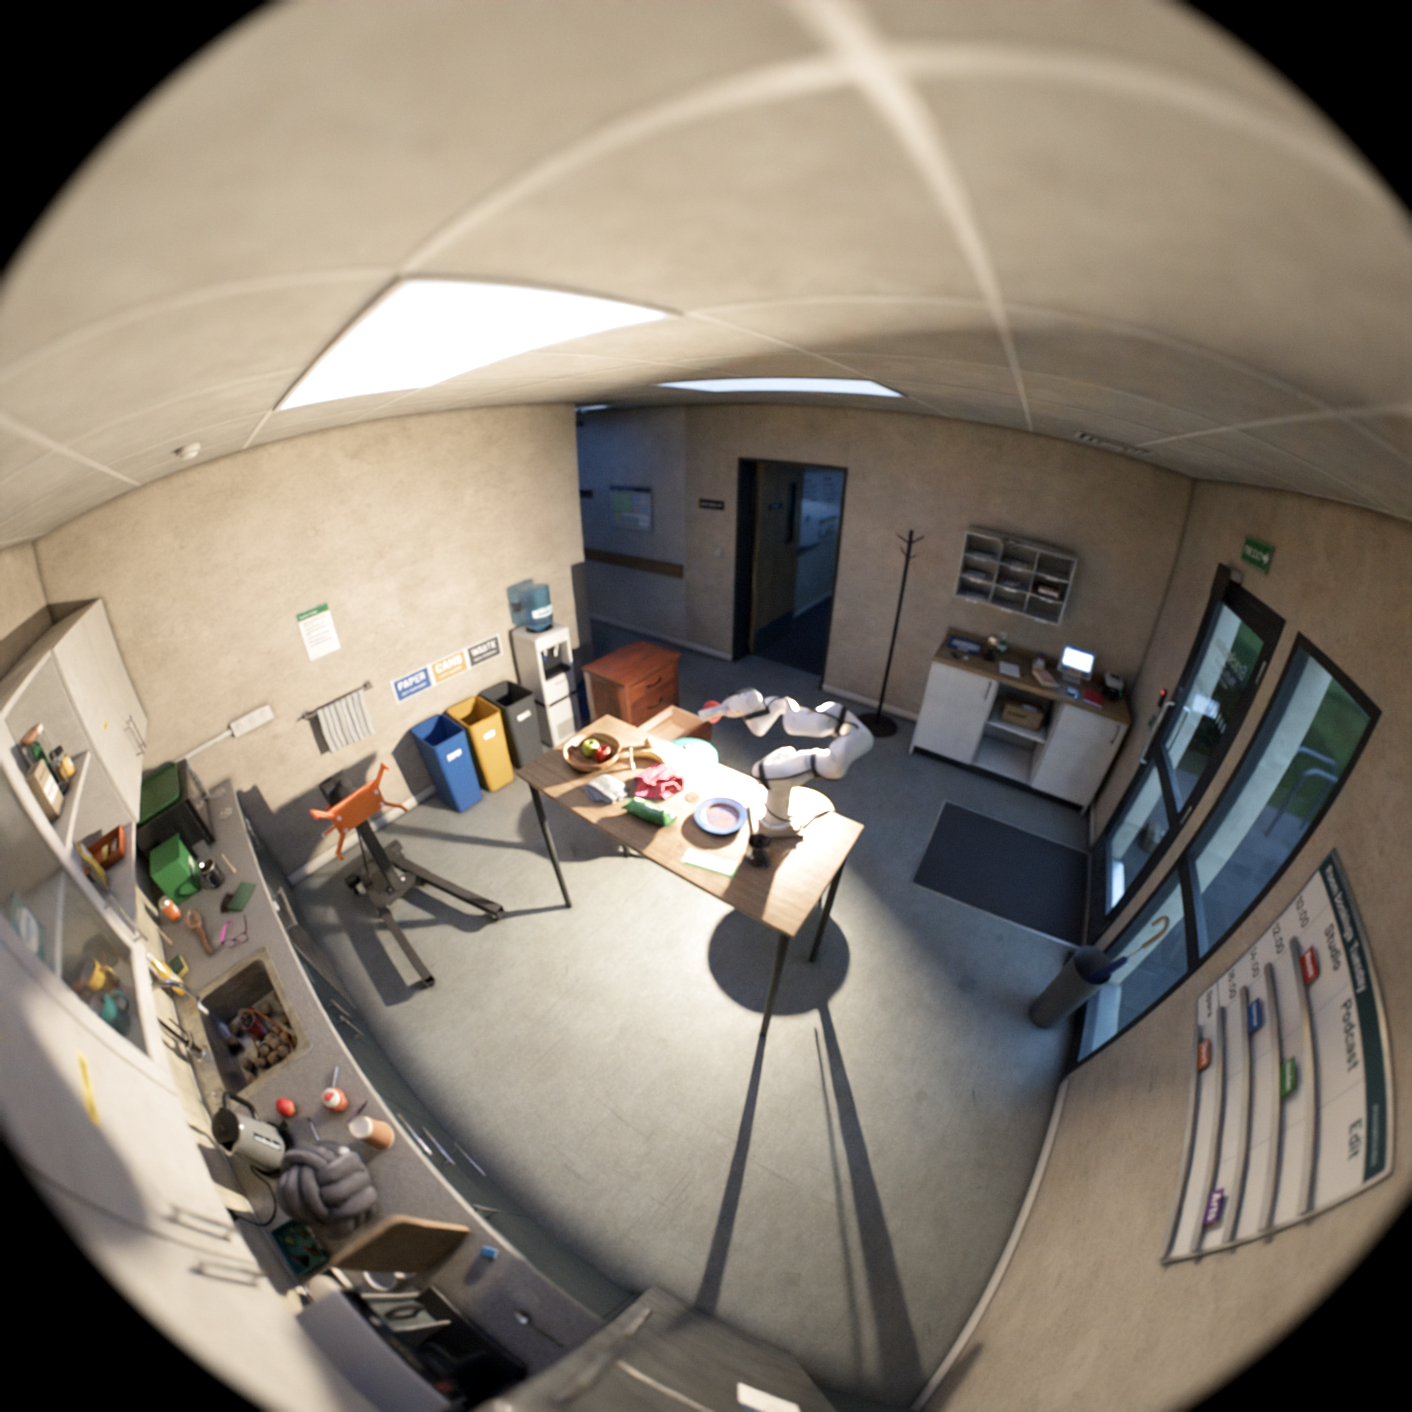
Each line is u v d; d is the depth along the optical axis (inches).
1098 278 12.90
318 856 99.96
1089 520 109.70
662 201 13.07
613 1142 59.49
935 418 121.90
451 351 35.33
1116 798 107.43
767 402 144.26
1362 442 10.62
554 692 142.49
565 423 126.70
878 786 139.43
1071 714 116.88
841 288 23.99
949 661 131.73
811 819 73.12
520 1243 30.80
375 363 32.13
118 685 43.81
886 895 105.98
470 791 124.68
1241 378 15.35
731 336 41.97
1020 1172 49.84
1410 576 15.17
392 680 109.59
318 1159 21.86
